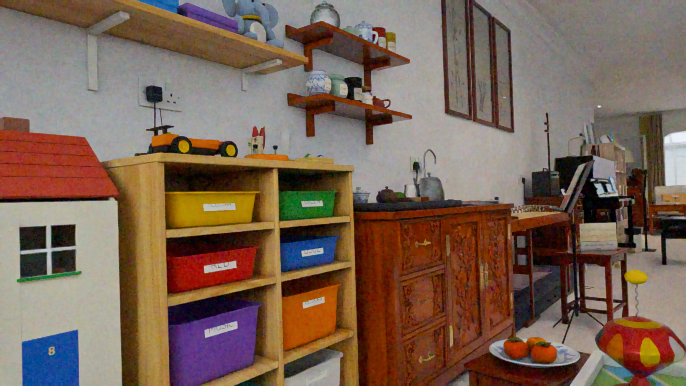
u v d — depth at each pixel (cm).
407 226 172.1
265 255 133.0
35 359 88.1
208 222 117.0
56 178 96.6
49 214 90.8
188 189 152.0
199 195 114.2
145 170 105.7
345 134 224.9
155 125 144.2
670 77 754.0
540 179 431.3
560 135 568.1
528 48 473.6
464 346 208.0
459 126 331.4
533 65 485.7
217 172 143.1
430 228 187.2
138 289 107.8
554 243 425.9
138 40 141.4
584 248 298.3
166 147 113.9
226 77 169.4
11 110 116.2
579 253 285.7
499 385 139.3
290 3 197.6
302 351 137.8
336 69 221.1
